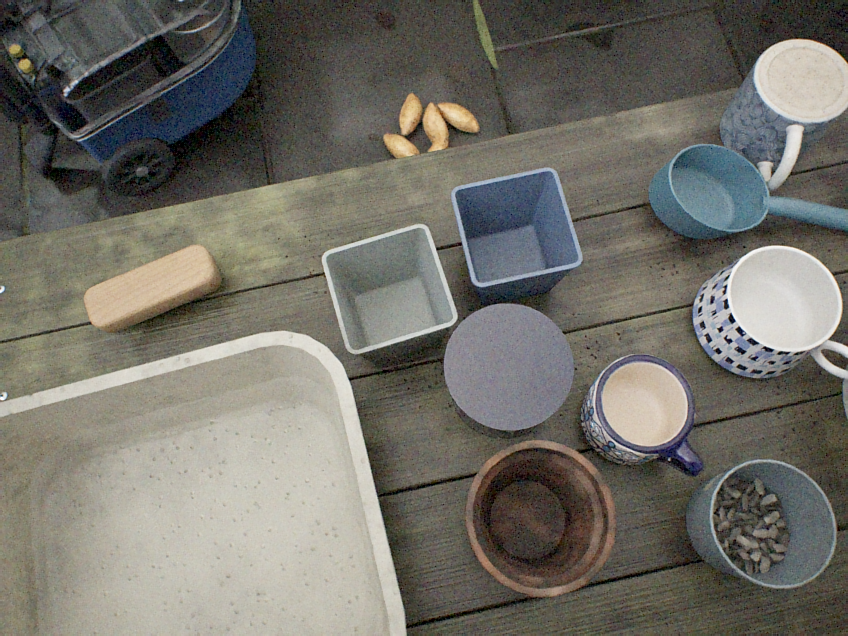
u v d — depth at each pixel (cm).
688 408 53.3
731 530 56.0
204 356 51.4
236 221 67.9
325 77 174.7
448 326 54.7
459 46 175.9
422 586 57.2
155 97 143.5
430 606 56.7
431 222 67.1
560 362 53.2
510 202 61.7
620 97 169.5
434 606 56.7
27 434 54.0
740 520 57.1
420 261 62.2
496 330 54.2
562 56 173.7
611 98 169.5
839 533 57.1
